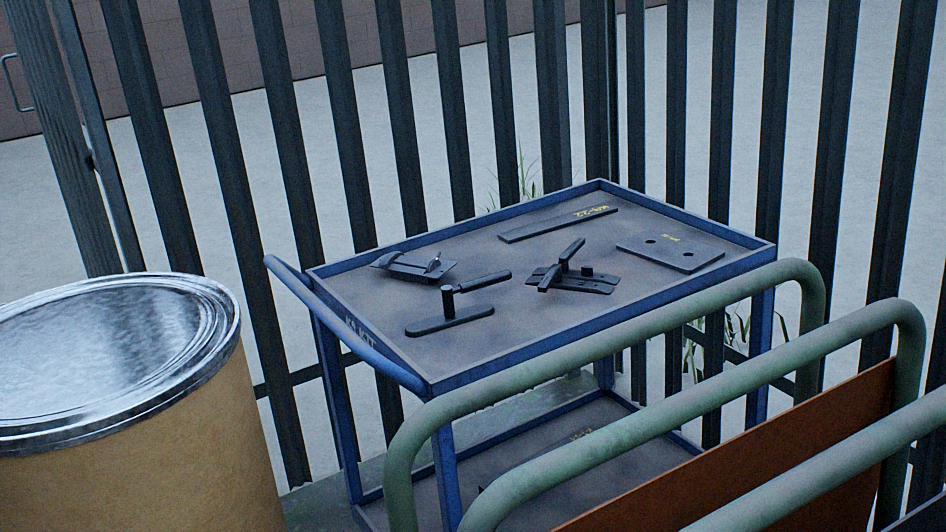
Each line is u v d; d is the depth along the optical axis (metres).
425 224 2.365
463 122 2.322
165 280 1.775
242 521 1.581
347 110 2.146
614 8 2.410
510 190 2.481
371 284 1.798
